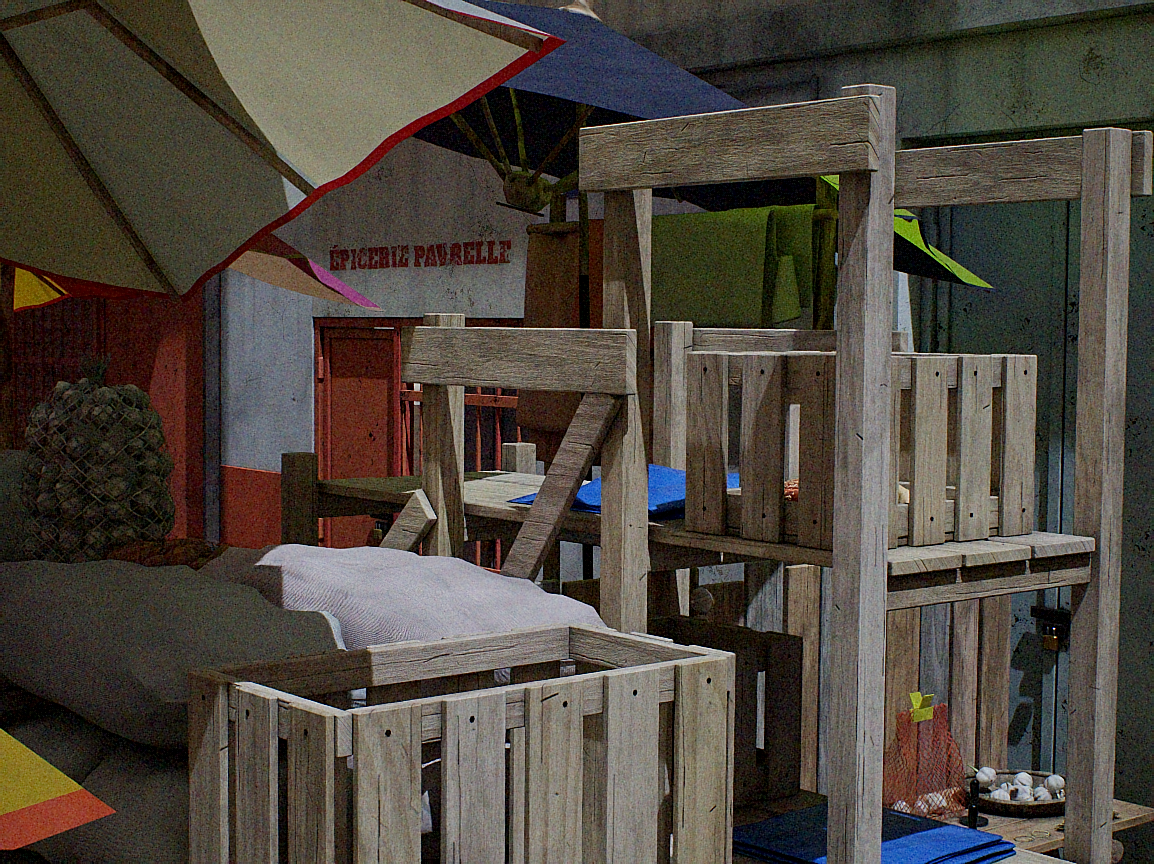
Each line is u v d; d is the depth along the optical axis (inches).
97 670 84.09
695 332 127.64
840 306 88.47
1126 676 185.01
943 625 182.82
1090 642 100.91
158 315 340.88
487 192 257.62
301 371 298.01
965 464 97.49
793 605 169.16
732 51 215.16
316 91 78.13
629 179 98.80
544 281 206.41
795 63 211.20
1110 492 100.43
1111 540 100.73
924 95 196.72
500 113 203.12
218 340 316.07
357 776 70.92
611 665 89.63
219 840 77.20
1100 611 100.47
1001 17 185.13
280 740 86.99
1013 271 194.27
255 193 92.86
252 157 90.45
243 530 313.59
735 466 221.04
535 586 101.99
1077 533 101.36
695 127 94.69
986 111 190.43
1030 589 97.28
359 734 70.80
